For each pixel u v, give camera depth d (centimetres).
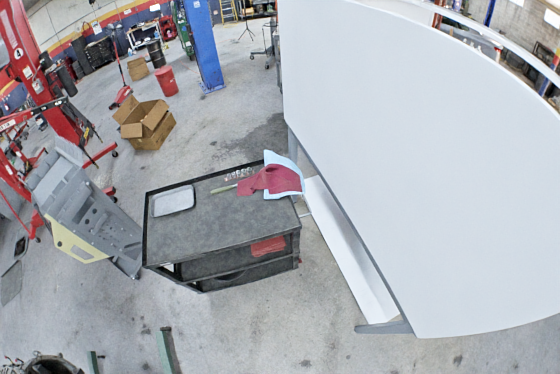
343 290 142.7
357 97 53.6
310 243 167.4
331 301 138.7
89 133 280.9
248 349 120.7
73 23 430.7
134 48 595.7
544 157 14.7
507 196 22.1
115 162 241.6
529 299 17.2
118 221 124.2
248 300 142.5
